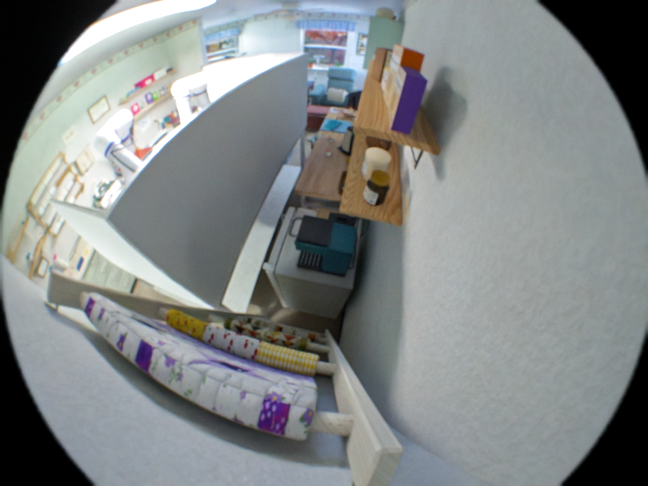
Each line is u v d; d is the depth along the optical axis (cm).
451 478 8.9
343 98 304.8
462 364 20.3
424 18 38.1
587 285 6.0
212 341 43.4
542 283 11.4
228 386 17.2
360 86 373.9
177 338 29.4
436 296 33.0
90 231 44.4
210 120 58.5
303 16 224.8
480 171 23.7
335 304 140.5
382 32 83.9
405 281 50.7
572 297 7.5
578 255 7.4
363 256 138.6
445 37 27.2
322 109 299.3
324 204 166.2
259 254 183.3
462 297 25.0
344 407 23.6
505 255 17.6
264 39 277.5
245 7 108.4
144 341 17.7
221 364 23.6
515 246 16.0
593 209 5.5
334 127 200.6
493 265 19.6
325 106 318.7
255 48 298.3
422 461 14.5
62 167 59.2
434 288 34.4
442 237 34.9
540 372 8.4
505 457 6.4
